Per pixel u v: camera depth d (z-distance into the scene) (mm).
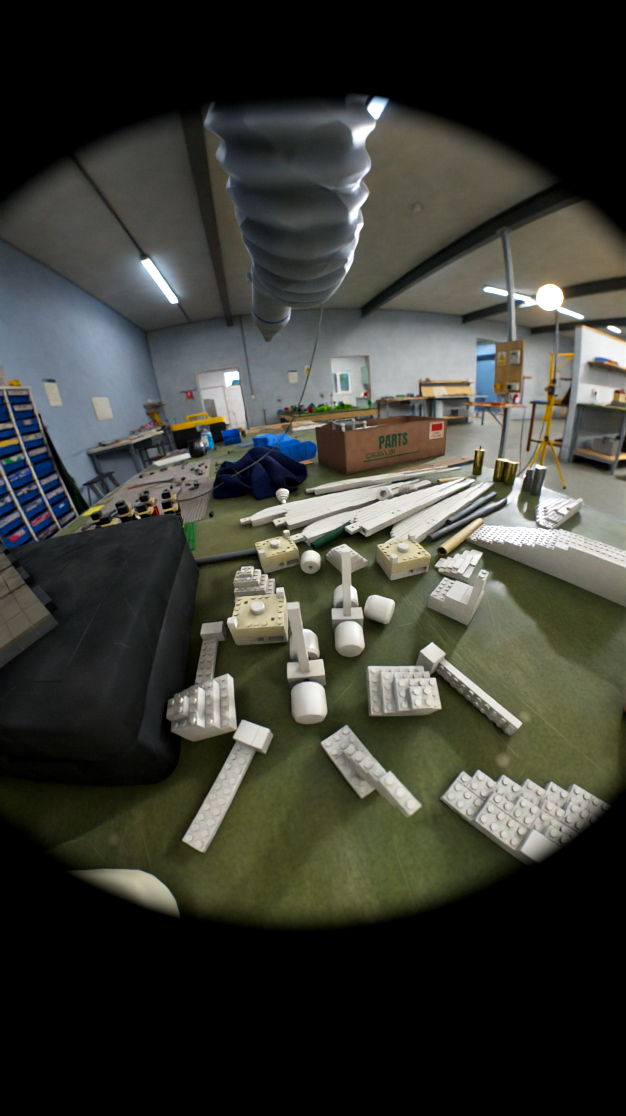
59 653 130
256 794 128
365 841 94
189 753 156
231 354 5250
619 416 2810
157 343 4841
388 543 350
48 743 86
